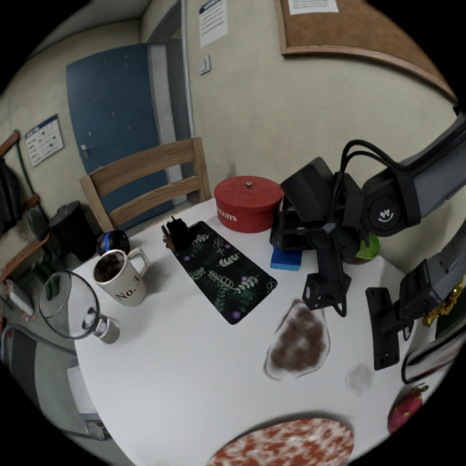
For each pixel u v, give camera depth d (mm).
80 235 1126
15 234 648
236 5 168
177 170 1746
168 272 329
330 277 177
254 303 265
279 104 378
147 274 324
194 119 754
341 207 141
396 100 123
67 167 1015
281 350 196
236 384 159
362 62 126
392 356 110
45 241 866
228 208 384
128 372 157
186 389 151
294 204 185
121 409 95
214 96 555
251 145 556
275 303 264
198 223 454
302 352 187
